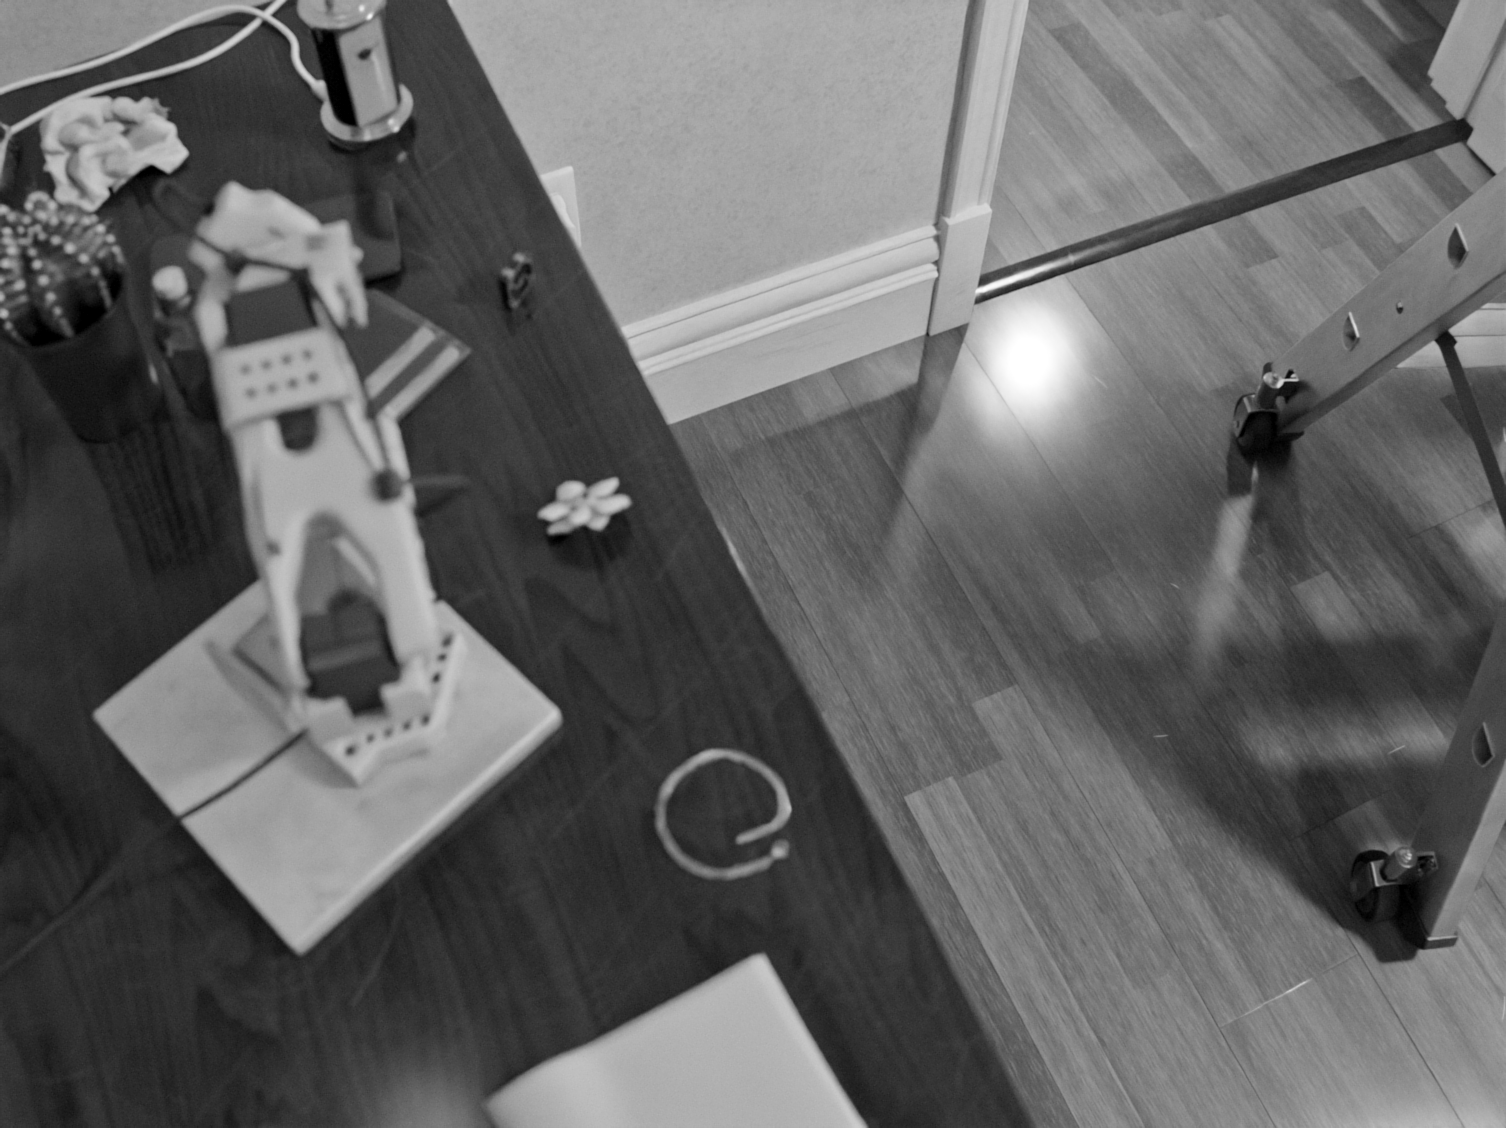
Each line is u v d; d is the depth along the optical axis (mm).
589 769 732
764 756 737
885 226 1787
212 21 1015
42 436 832
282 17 1016
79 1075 651
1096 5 2327
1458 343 1608
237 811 704
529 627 772
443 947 686
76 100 930
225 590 781
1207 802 1643
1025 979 1542
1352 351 1629
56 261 721
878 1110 650
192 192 929
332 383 580
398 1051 661
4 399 845
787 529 1820
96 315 757
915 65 1584
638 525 804
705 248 1684
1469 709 1402
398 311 872
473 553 794
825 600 1771
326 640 570
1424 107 2226
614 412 841
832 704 1702
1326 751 1675
